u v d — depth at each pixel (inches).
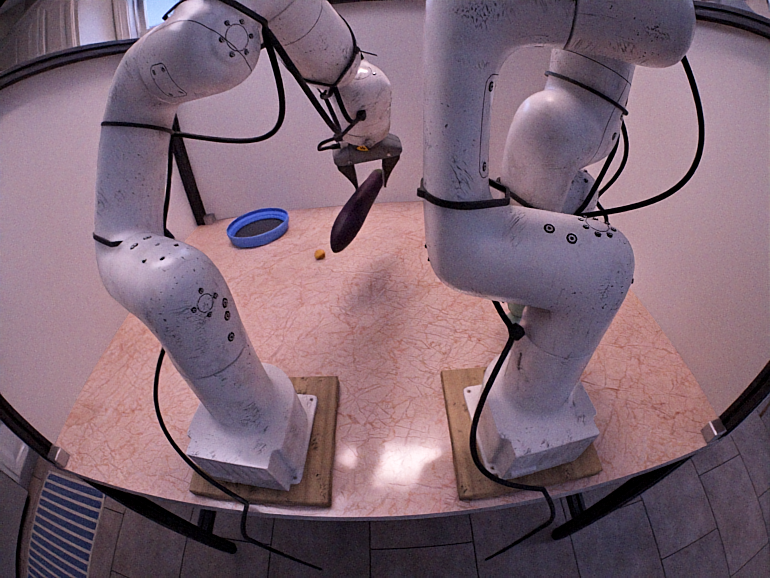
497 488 13.23
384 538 35.58
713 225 14.78
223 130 31.04
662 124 17.52
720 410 14.22
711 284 15.48
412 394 18.32
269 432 12.78
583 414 12.62
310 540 35.26
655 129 18.41
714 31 9.36
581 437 11.81
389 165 21.47
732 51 8.80
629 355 19.18
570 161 9.65
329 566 32.71
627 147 11.47
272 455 12.12
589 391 17.46
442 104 6.83
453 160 7.58
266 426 12.99
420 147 34.01
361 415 17.39
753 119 9.49
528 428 12.45
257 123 31.03
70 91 14.60
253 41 7.44
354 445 16.01
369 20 24.98
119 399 17.72
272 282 27.04
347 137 17.17
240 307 24.72
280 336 22.17
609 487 37.23
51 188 15.09
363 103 14.42
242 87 28.26
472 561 32.57
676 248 18.57
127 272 8.51
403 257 28.97
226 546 31.79
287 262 29.28
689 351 17.62
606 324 9.23
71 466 13.34
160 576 28.46
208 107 29.10
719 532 26.40
